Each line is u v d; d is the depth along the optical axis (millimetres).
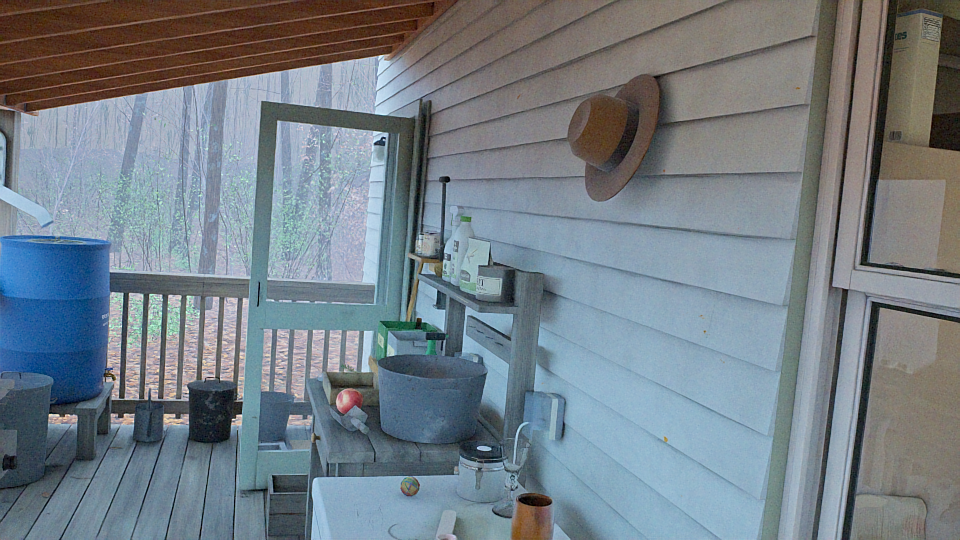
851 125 1300
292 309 4062
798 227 1344
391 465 2212
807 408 1341
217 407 4782
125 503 3790
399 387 2286
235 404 5112
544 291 2453
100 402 4406
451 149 3655
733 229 1500
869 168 1265
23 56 3161
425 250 3618
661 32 1831
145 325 4949
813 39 1325
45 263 4169
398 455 2201
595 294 2080
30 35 2805
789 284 1349
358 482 2011
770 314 1393
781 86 1389
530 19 2717
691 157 1664
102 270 4418
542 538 1626
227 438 4882
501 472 1957
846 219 1300
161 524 3596
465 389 2300
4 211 4568
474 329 2693
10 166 4554
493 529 1787
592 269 2122
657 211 1789
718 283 1539
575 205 2240
